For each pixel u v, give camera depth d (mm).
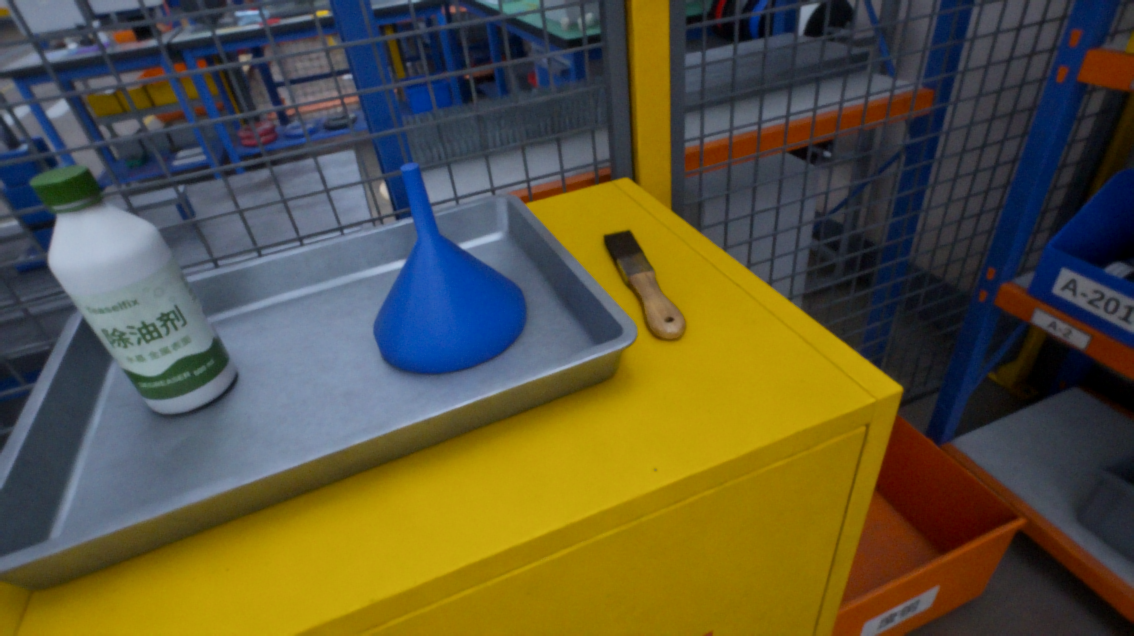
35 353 783
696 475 390
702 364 472
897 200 1275
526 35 2427
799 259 1475
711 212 1298
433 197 949
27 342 798
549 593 399
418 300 485
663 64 770
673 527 412
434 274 484
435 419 407
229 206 1116
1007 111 1461
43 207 625
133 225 422
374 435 382
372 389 484
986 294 1121
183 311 453
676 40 773
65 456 444
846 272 2069
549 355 496
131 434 470
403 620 357
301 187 1157
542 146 1086
